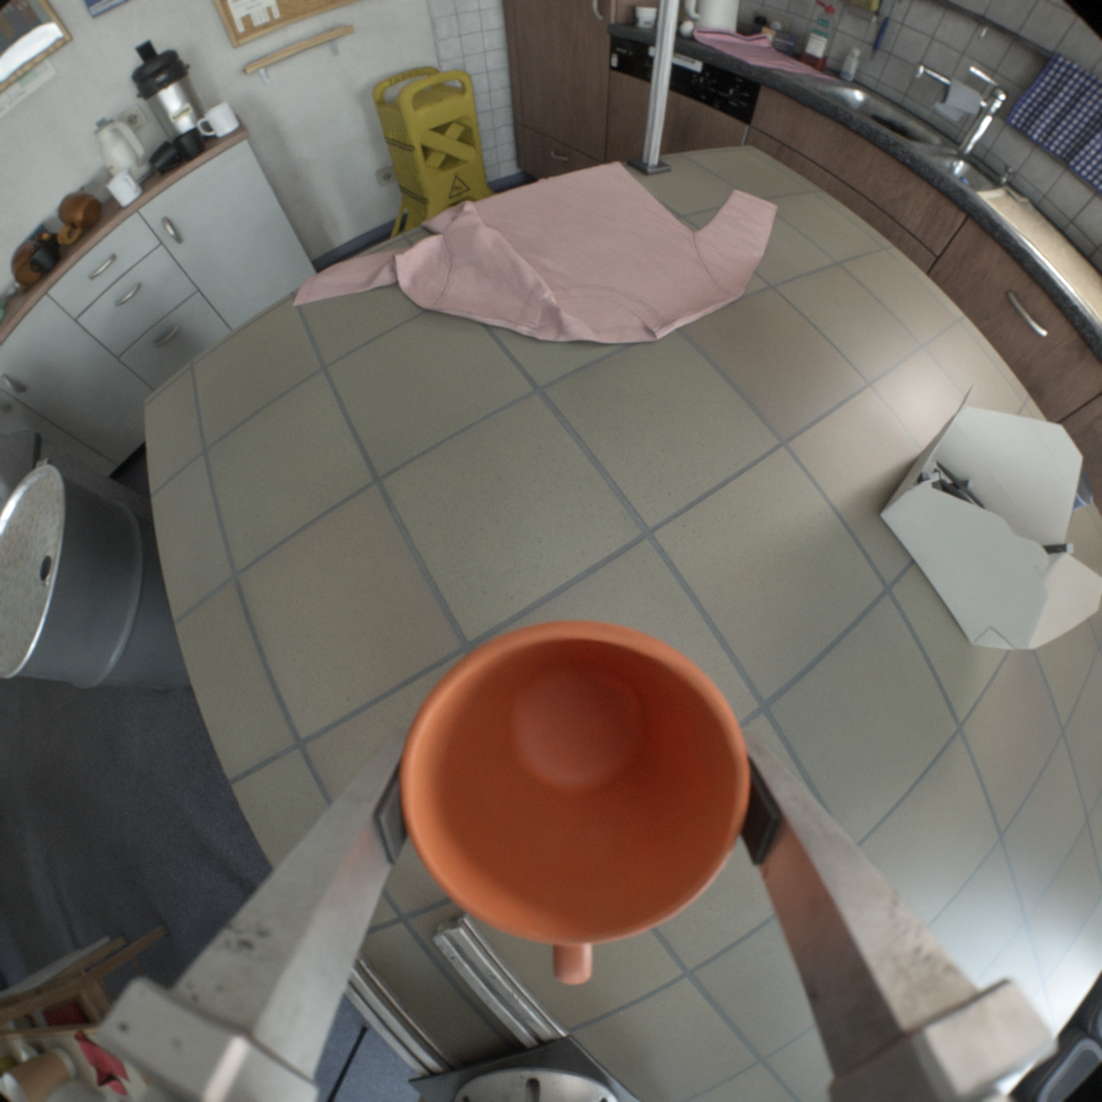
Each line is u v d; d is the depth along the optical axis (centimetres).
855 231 54.0
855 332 46.1
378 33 82.0
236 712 35.8
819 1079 19.5
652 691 14.4
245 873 96.4
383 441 43.3
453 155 120.0
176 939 85.9
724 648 35.9
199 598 39.4
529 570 38.7
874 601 36.1
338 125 111.0
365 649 37.3
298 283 130.1
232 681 36.7
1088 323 31.9
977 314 55.5
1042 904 21.3
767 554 38.1
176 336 113.1
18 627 48.0
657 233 51.7
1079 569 23.7
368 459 42.8
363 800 7.9
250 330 50.7
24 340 67.8
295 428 44.7
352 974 25.5
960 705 32.0
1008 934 21.3
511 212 54.3
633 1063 23.6
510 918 8.1
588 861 11.2
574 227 52.5
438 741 10.5
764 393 43.2
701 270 49.1
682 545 38.7
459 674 9.1
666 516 39.6
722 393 43.3
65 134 47.2
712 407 42.8
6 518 55.7
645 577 38.1
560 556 39.0
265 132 96.8
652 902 8.1
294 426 44.8
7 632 47.8
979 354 45.6
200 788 104.6
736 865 30.1
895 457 40.5
